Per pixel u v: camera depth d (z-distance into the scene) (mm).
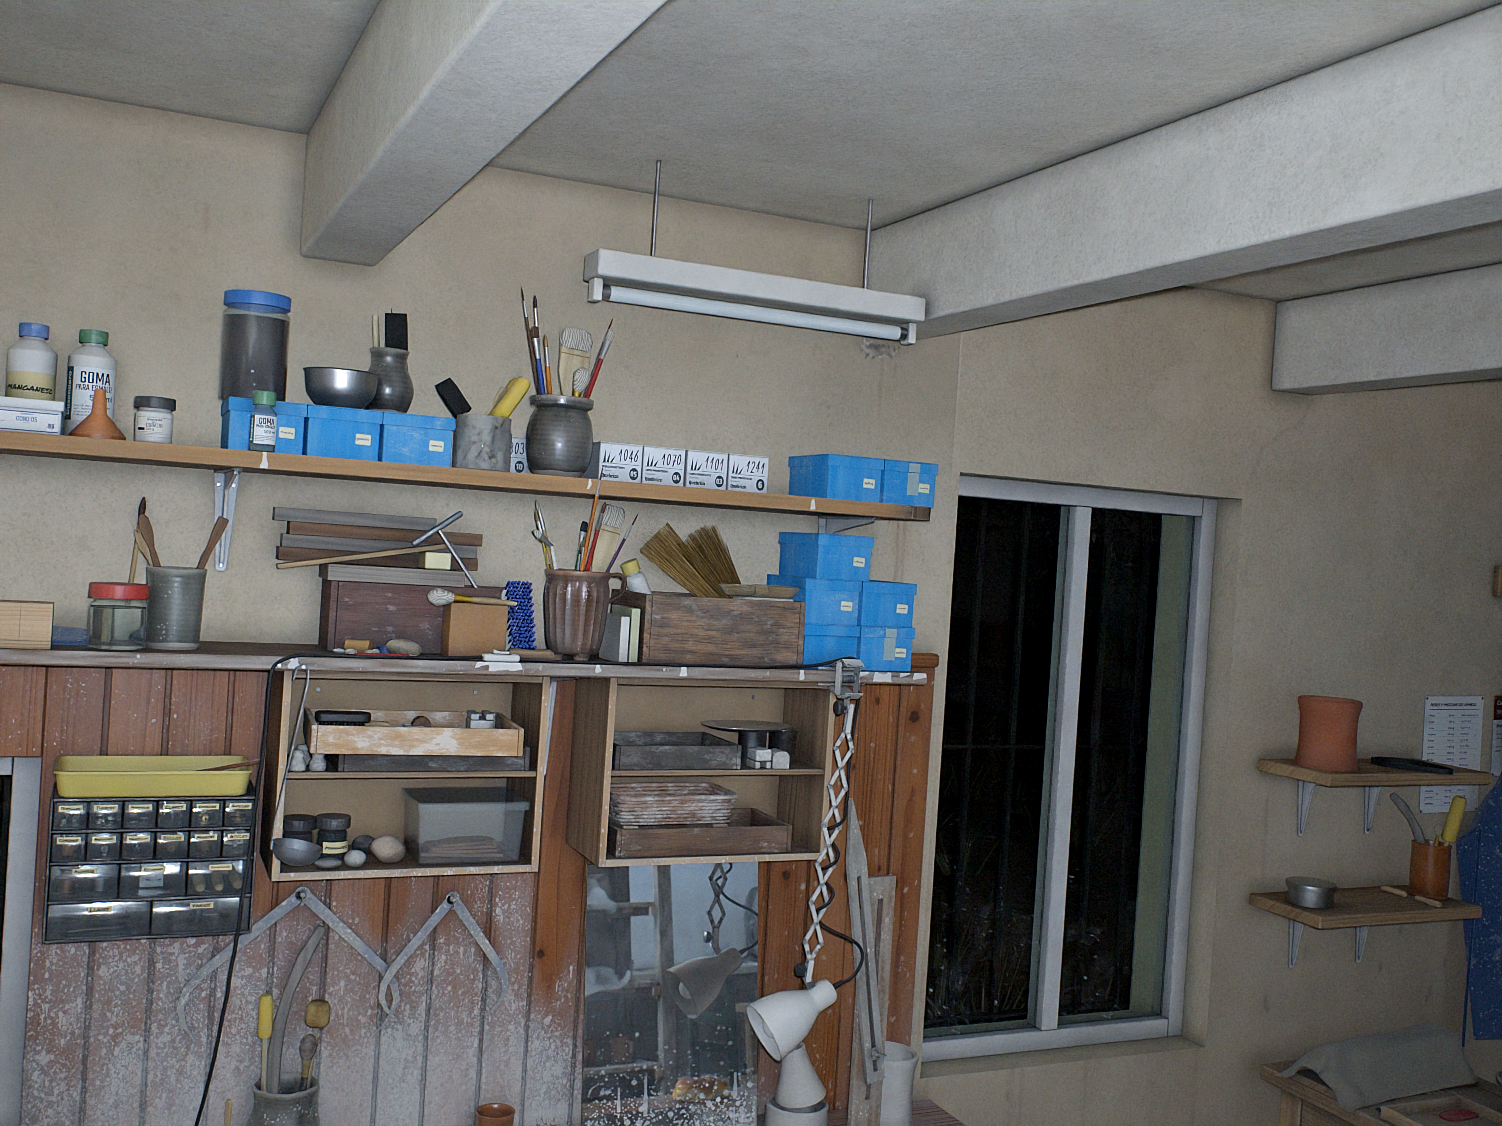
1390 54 1712
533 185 2609
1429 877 3425
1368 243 1860
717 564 2581
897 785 2957
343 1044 2510
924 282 2676
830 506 2588
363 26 1892
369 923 2521
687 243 2737
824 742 2669
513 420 2609
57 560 2308
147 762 2352
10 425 2053
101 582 2144
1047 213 2331
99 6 1880
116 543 2343
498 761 2409
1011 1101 3117
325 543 2415
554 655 2446
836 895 2906
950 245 2599
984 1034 3192
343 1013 2508
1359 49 1748
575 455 2394
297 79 2138
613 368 2684
